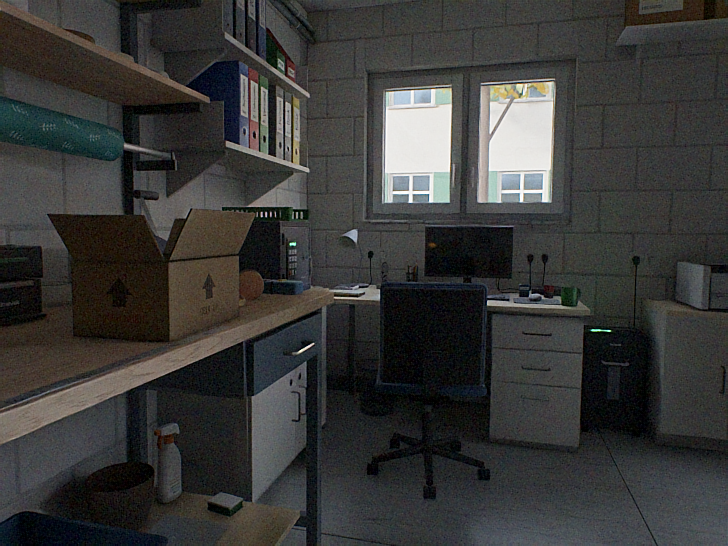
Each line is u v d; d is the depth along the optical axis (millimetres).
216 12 1800
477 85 3195
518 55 3071
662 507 2045
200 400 1923
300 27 3127
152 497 1739
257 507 1683
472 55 3141
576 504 2061
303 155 2632
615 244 3006
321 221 3460
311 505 1659
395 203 3377
